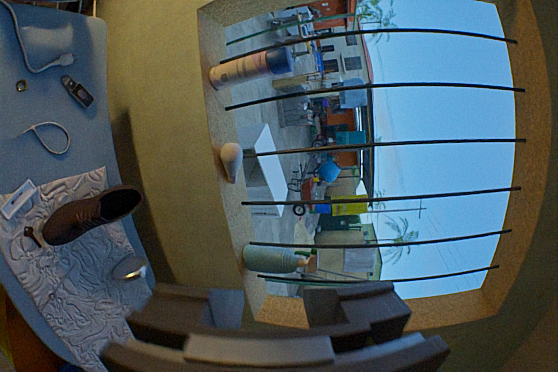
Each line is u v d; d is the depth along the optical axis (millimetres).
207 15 431
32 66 175
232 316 97
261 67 425
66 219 252
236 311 110
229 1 389
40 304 175
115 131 603
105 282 342
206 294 65
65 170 283
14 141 167
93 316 283
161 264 712
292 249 5232
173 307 58
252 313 615
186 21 408
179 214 582
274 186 2229
